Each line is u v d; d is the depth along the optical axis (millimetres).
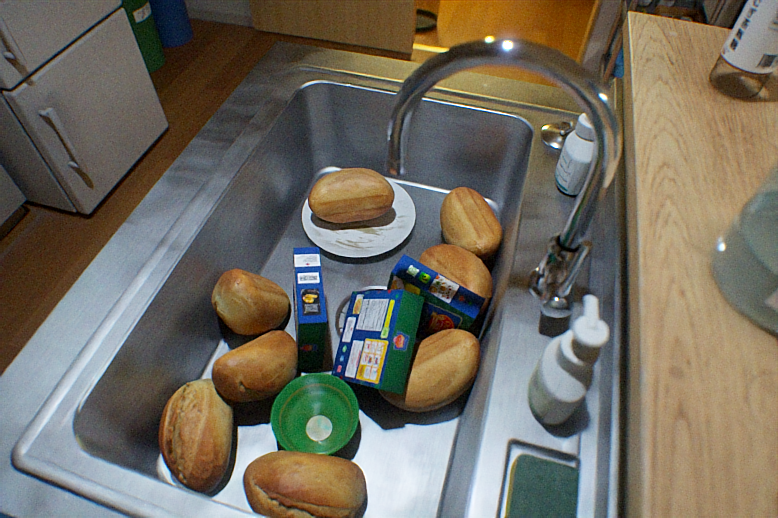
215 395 648
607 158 441
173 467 606
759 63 568
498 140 875
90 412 528
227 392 628
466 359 647
